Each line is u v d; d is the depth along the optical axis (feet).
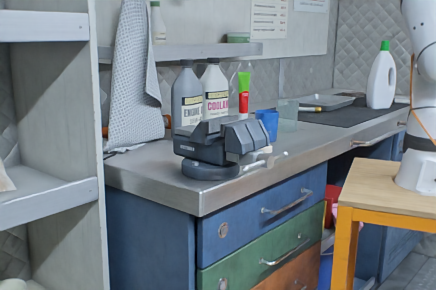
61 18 3.010
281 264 4.232
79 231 3.775
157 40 4.813
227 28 6.102
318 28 8.012
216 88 4.908
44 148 3.885
